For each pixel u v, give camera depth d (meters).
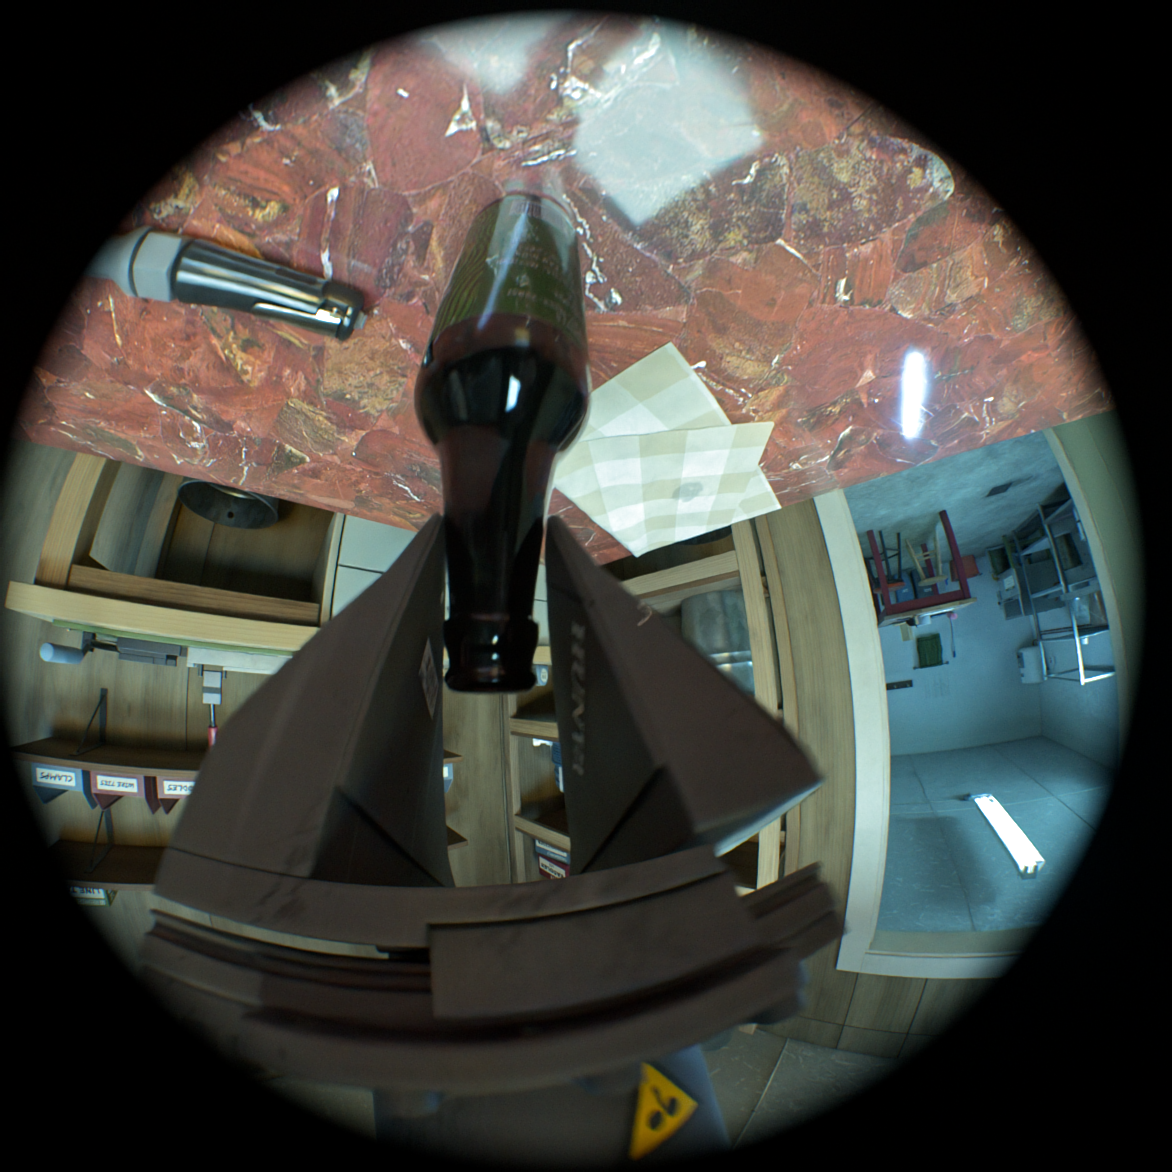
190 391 0.166
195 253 0.070
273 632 0.488
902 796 2.310
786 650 1.016
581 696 0.063
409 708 0.053
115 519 0.553
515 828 1.312
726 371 0.225
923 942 0.479
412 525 0.468
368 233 0.112
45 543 0.203
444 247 0.131
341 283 0.136
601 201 0.112
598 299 0.172
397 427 0.273
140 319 0.093
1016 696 2.310
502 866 1.301
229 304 0.101
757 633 0.781
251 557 0.898
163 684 0.624
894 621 2.283
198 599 0.427
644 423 0.290
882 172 0.061
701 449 0.324
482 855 1.253
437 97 0.055
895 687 3.576
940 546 2.566
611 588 0.063
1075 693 1.356
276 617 0.533
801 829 0.882
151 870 0.369
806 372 0.214
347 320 0.140
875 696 0.810
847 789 0.814
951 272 0.094
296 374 0.191
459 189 0.101
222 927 0.504
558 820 1.378
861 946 0.588
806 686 0.985
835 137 0.055
